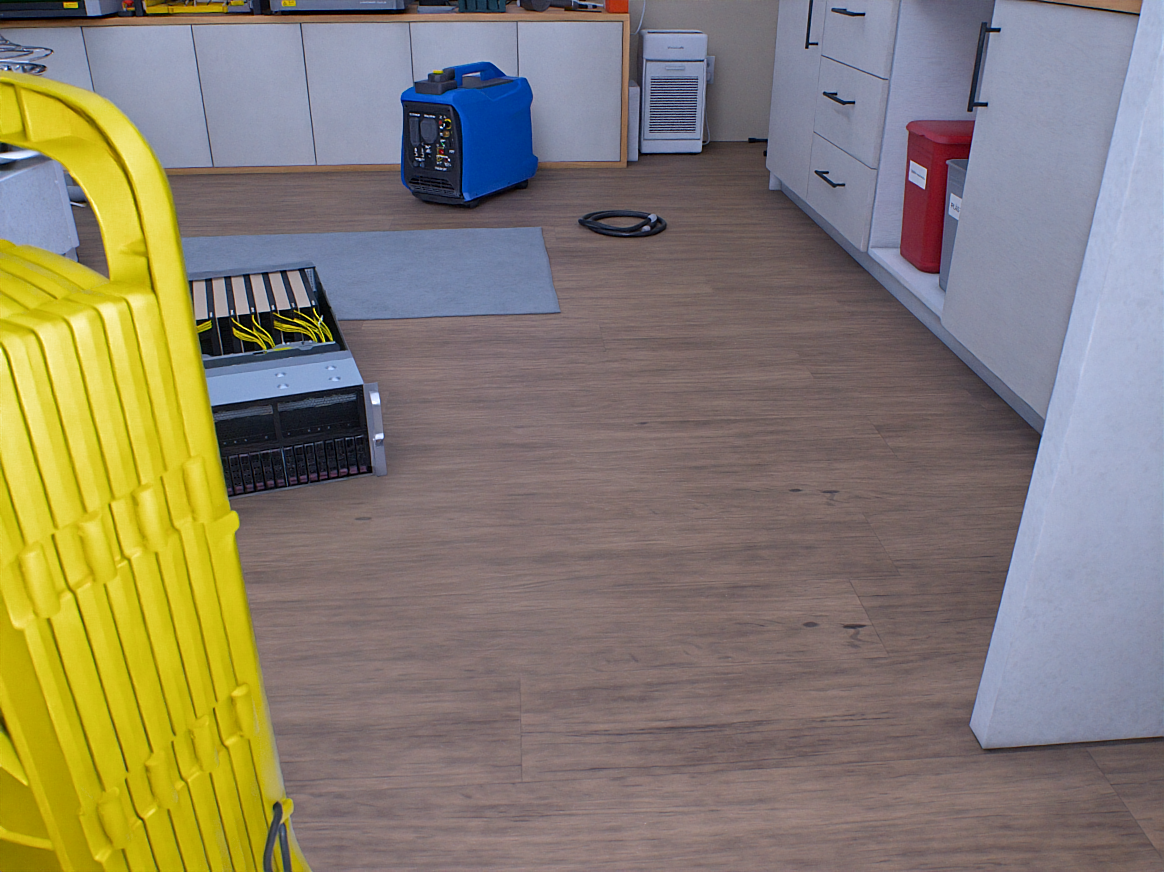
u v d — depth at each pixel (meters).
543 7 3.787
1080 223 1.615
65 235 2.701
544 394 2.028
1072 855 1.012
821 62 2.943
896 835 1.037
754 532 1.567
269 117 3.792
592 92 3.845
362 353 2.220
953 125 2.406
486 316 2.436
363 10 3.862
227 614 0.584
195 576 0.554
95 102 0.466
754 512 1.621
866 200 2.609
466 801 1.077
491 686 1.243
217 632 0.580
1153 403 0.937
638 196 3.553
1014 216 1.832
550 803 1.075
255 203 3.446
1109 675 1.099
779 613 1.380
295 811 1.061
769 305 2.521
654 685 1.247
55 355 0.445
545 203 3.454
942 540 1.548
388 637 1.328
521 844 1.026
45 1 3.461
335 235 3.065
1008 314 1.869
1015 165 1.821
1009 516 1.612
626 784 1.100
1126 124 0.832
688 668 1.276
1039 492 0.997
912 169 2.455
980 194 1.965
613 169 3.957
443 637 1.329
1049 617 1.051
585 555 1.506
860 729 1.178
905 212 2.526
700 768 1.122
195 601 0.560
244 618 0.599
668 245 2.998
